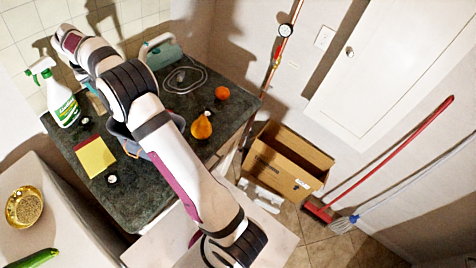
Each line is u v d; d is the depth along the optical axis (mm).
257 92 1400
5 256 386
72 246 471
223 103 846
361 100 834
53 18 485
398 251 1405
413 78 635
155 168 622
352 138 968
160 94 811
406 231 1252
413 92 657
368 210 1221
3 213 451
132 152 621
